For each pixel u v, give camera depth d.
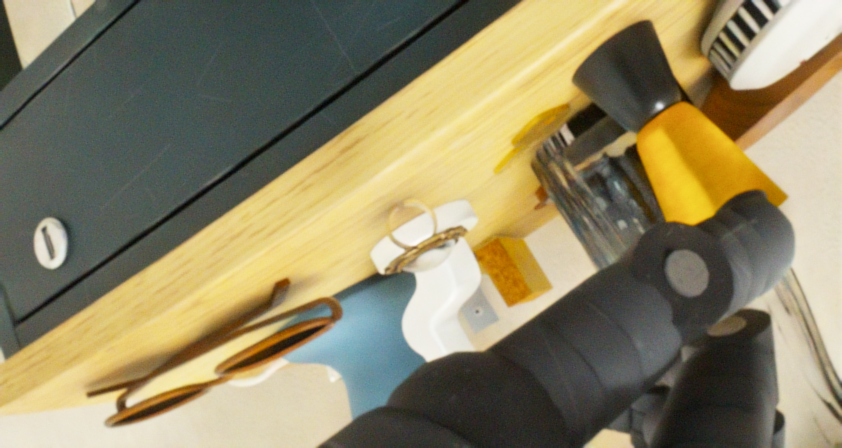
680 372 0.096
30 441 0.680
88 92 0.335
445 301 0.314
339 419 0.557
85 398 0.332
